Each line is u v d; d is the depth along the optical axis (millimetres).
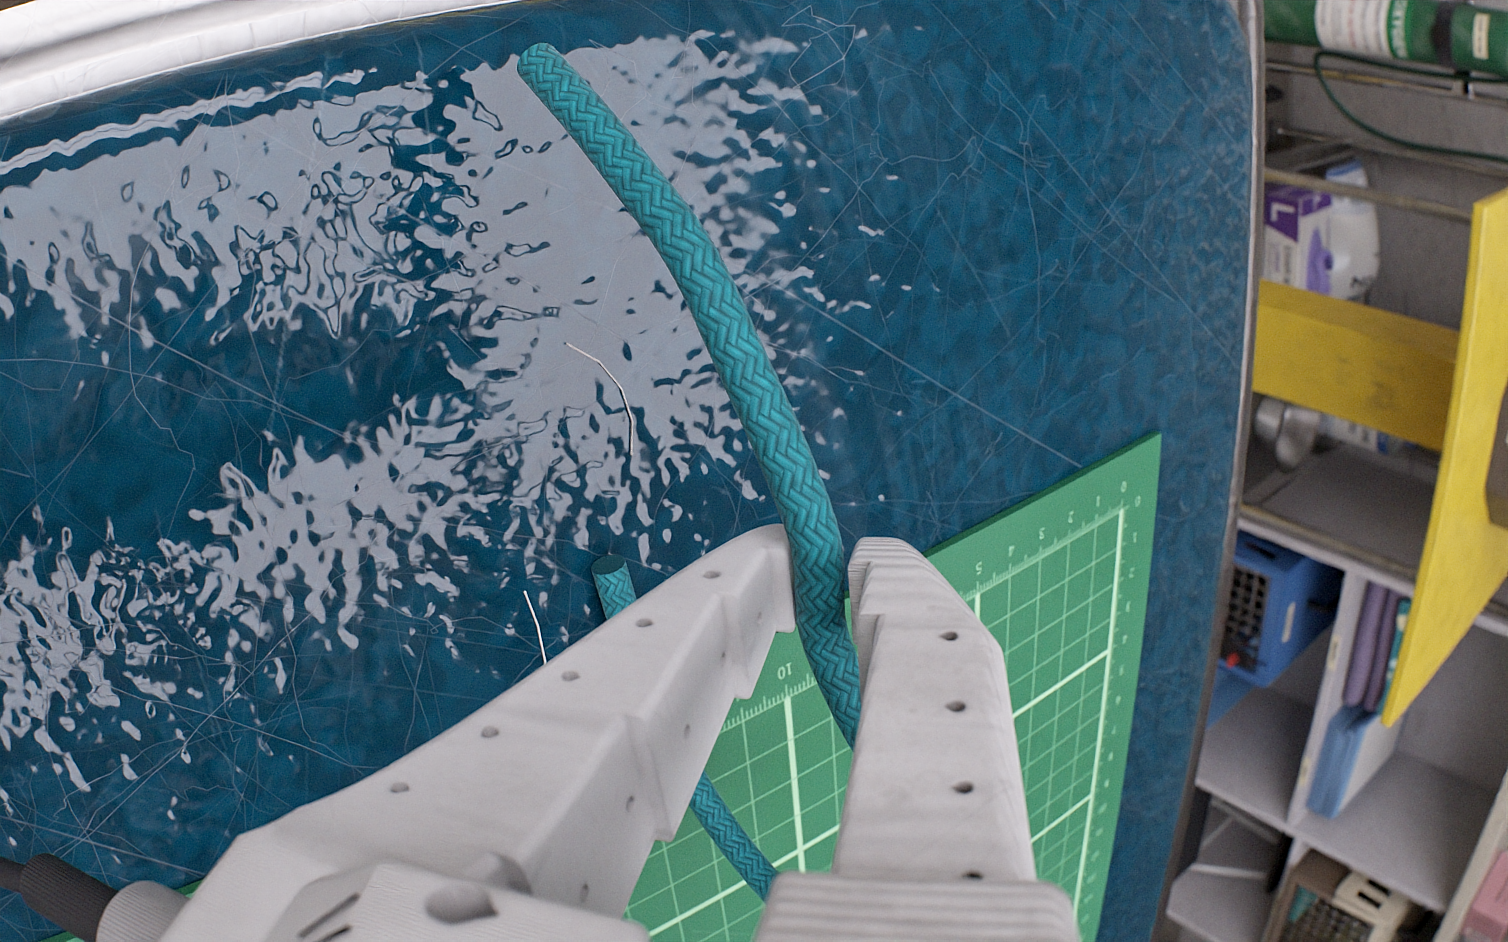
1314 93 1834
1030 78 198
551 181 147
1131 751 302
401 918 58
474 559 157
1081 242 220
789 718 203
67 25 121
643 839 99
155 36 131
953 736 88
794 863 218
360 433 141
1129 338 240
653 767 97
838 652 122
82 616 122
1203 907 2248
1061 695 262
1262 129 304
